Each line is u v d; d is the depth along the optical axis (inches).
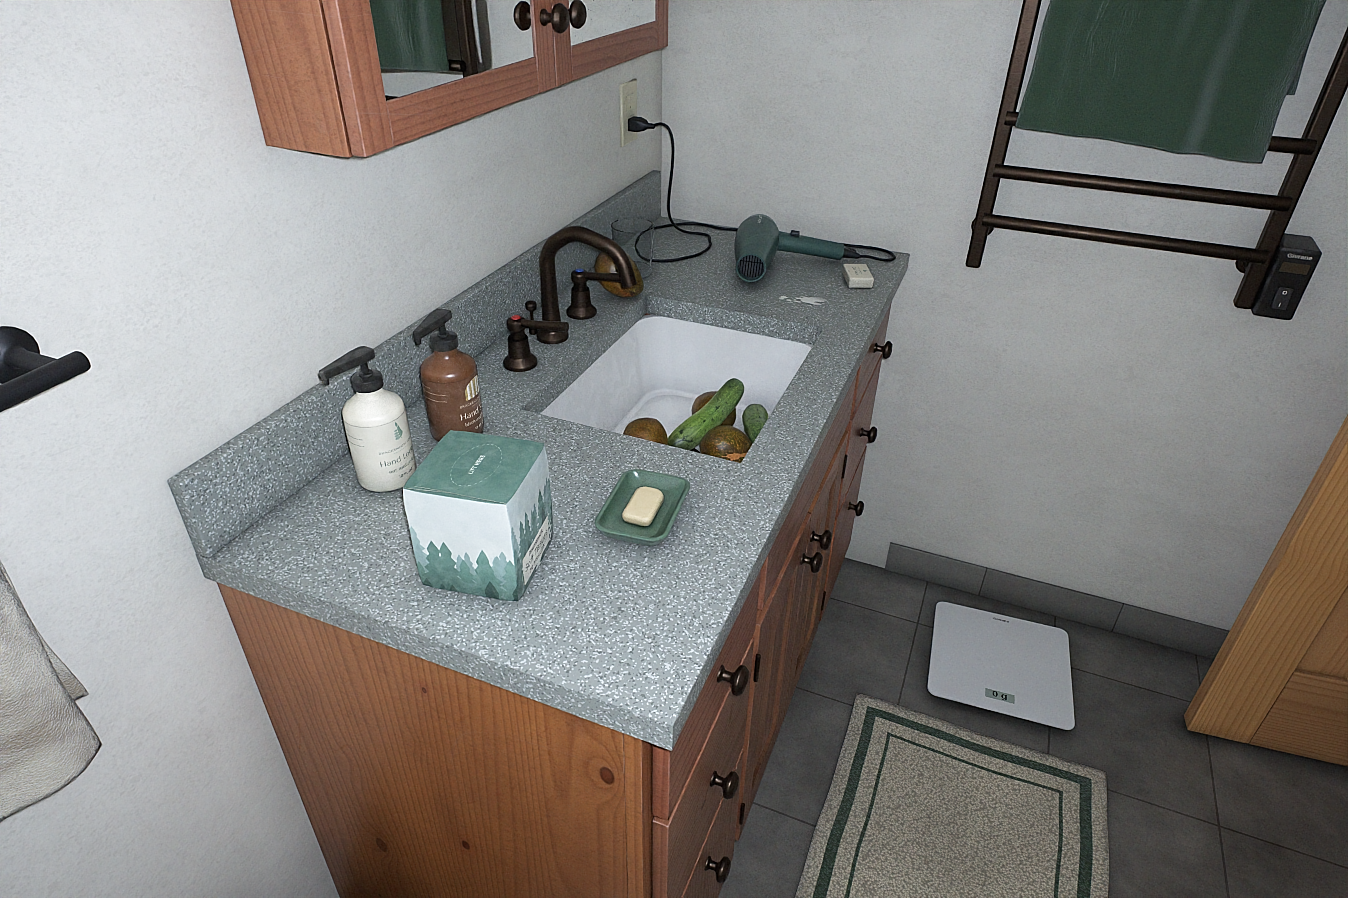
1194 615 74.76
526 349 49.51
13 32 25.38
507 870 40.71
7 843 31.11
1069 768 65.93
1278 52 49.09
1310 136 51.72
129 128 29.29
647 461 42.05
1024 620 78.47
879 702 71.08
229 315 34.91
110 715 33.97
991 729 69.39
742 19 64.13
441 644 31.96
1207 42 50.08
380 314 43.56
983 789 64.49
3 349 26.70
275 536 36.96
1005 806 63.32
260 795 43.40
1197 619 74.85
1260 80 50.09
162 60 29.83
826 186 68.13
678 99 69.26
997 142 58.74
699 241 68.09
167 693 36.37
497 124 49.27
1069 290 64.85
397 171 42.31
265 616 37.18
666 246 67.07
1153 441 68.27
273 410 38.30
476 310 50.09
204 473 34.50
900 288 70.05
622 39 50.23
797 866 59.53
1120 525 73.15
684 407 59.40
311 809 46.57
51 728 27.82
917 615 80.18
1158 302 62.80
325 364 40.70
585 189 61.06
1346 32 49.06
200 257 33.03
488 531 31.78
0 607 25.43
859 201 67.70
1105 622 78.37
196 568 36.29
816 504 53.70
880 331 64.84
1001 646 75.75
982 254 63.14
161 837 37.89
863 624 79.13
